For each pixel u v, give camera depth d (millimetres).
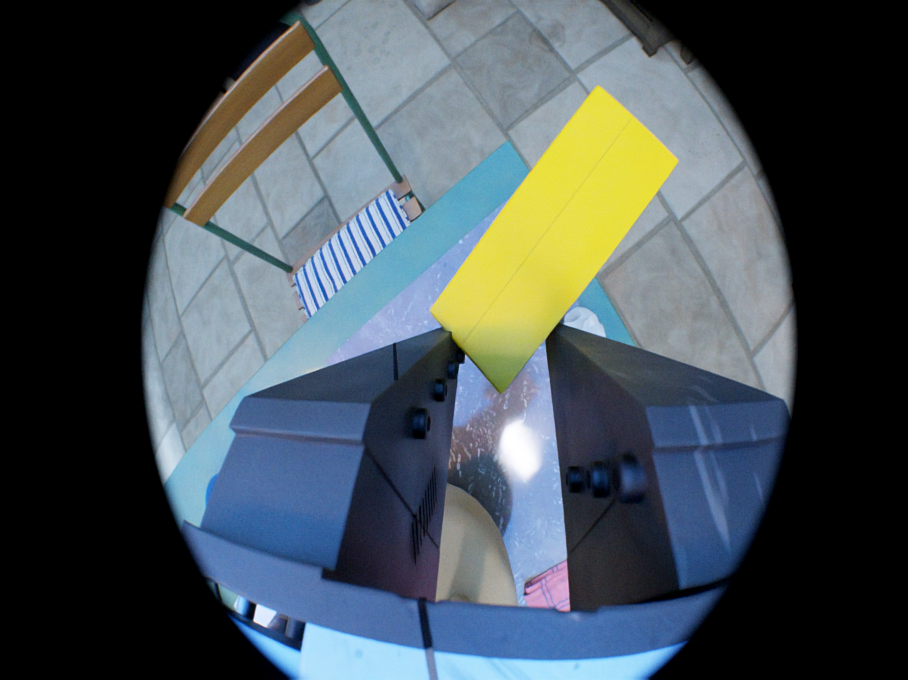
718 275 1010
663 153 96
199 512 436
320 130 1262
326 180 1247
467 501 276
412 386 63
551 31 1129
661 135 1053
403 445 57
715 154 1019
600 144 101
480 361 109
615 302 1067
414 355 73
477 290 109
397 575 53
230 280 1307
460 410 376
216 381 1303
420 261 390
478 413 373
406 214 701
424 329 386
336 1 1292
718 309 1007
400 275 394
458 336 111
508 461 366
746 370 983
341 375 57
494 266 108
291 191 1272
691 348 1019
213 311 1319
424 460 72
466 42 1177
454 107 1174
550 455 359
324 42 1285
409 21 1221
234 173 452
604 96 100
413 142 1194
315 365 407
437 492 86
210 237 1340
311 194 1256
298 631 51
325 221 1239
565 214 103
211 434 433
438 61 1192
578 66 1111
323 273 692
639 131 97
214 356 1310
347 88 461
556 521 355
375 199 714
